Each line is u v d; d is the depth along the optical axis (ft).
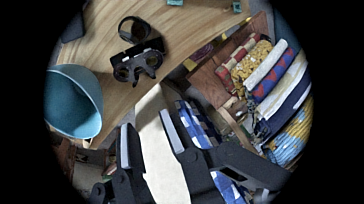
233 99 1.696
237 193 0.529
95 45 0.496
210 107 4.613
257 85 0.726
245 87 0.813
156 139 1.332
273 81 0.595
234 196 0.512
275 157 0.412
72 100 0.563
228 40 0.994
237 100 1.787
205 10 0.581
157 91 1.908
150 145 1.360
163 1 0.467
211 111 4.489
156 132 1.396
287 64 0.519
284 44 0.515
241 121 2.863
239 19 0.678
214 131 1.724
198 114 1.688
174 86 2.824
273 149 0.437
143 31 0.587
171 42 0.718
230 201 0.483
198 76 1.197
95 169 5.007
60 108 0.436
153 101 1.824
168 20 0.585
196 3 0.526
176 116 0.236
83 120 0.607
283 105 0.454
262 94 0.648
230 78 1.185
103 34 0.475
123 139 0.187
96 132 0.556
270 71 0.634
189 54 0.838
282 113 0.449
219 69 1.119
